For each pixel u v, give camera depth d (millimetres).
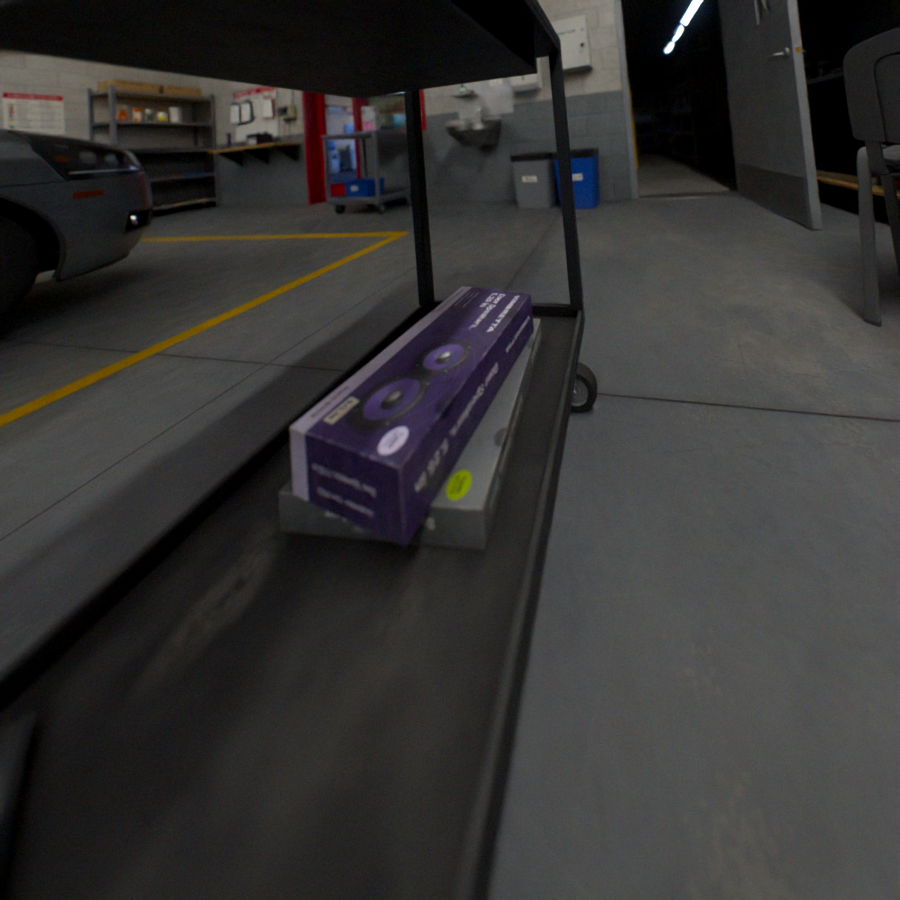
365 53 351
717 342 779
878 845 230
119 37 257
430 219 2450
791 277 1065
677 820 245
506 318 505
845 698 289
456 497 316
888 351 701
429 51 364
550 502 332
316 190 3914
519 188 2530
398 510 281
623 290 1077
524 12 462
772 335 786
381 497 288
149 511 503
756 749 269
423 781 195
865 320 805
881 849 229
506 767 198
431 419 328
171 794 198
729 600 355
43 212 1160
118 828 189
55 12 211
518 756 276
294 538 327
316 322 1044
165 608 283
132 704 233
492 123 2772
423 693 226
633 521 435
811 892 218
